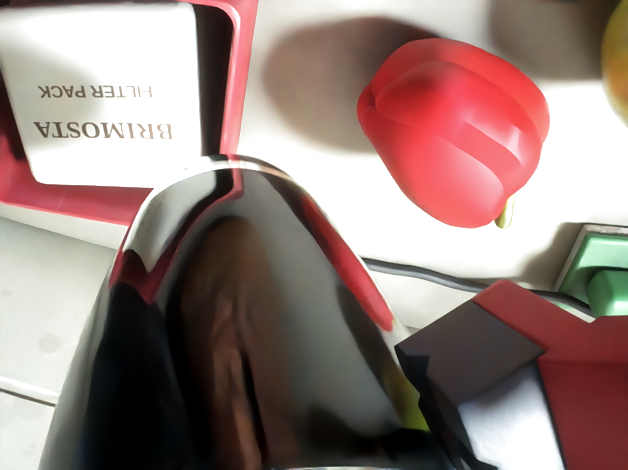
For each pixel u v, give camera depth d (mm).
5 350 305
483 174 238
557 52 273
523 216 346
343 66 286
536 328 51
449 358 53
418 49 242
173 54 213
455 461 61
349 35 275
